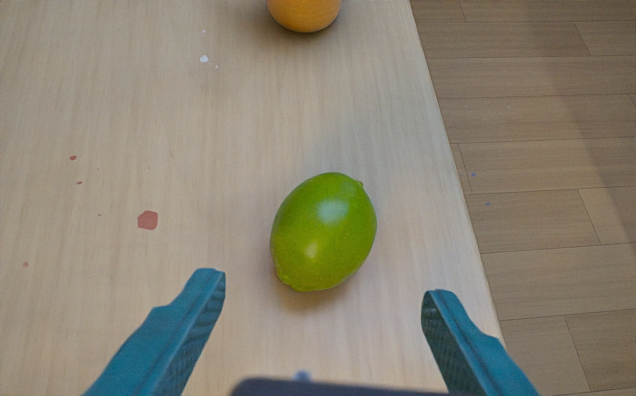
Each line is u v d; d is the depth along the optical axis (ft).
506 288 3.871
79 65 1.108
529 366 3.565
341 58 1.189
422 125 1.100
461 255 0.938
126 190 0.951
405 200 0.993
